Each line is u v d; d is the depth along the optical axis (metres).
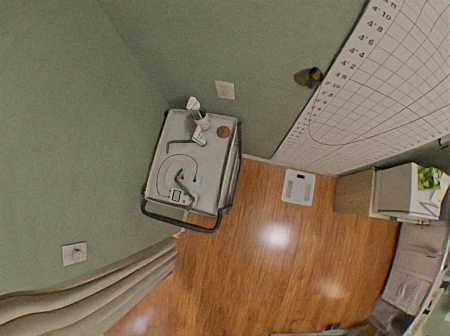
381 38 0.222
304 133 0.844
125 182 0.623
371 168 1.017
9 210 0.091
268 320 1.369
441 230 0.755
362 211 1.067
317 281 1.425
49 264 0.231
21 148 0.150
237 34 0.363
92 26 0.230
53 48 0.137
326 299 1.386
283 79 0.508
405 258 1.159
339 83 0.434
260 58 0.438
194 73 0.558
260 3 0.258
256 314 1.384
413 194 0.645
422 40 0.126
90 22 0.212
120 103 0.494
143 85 0.587
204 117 0.662
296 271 1.449
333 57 0.357
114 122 0.491
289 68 0.451
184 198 0.713
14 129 0.104
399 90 0.343
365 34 0.238
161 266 1.051
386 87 0.362
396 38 0.192
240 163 1.508
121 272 0.596
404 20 0.119
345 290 1.392
